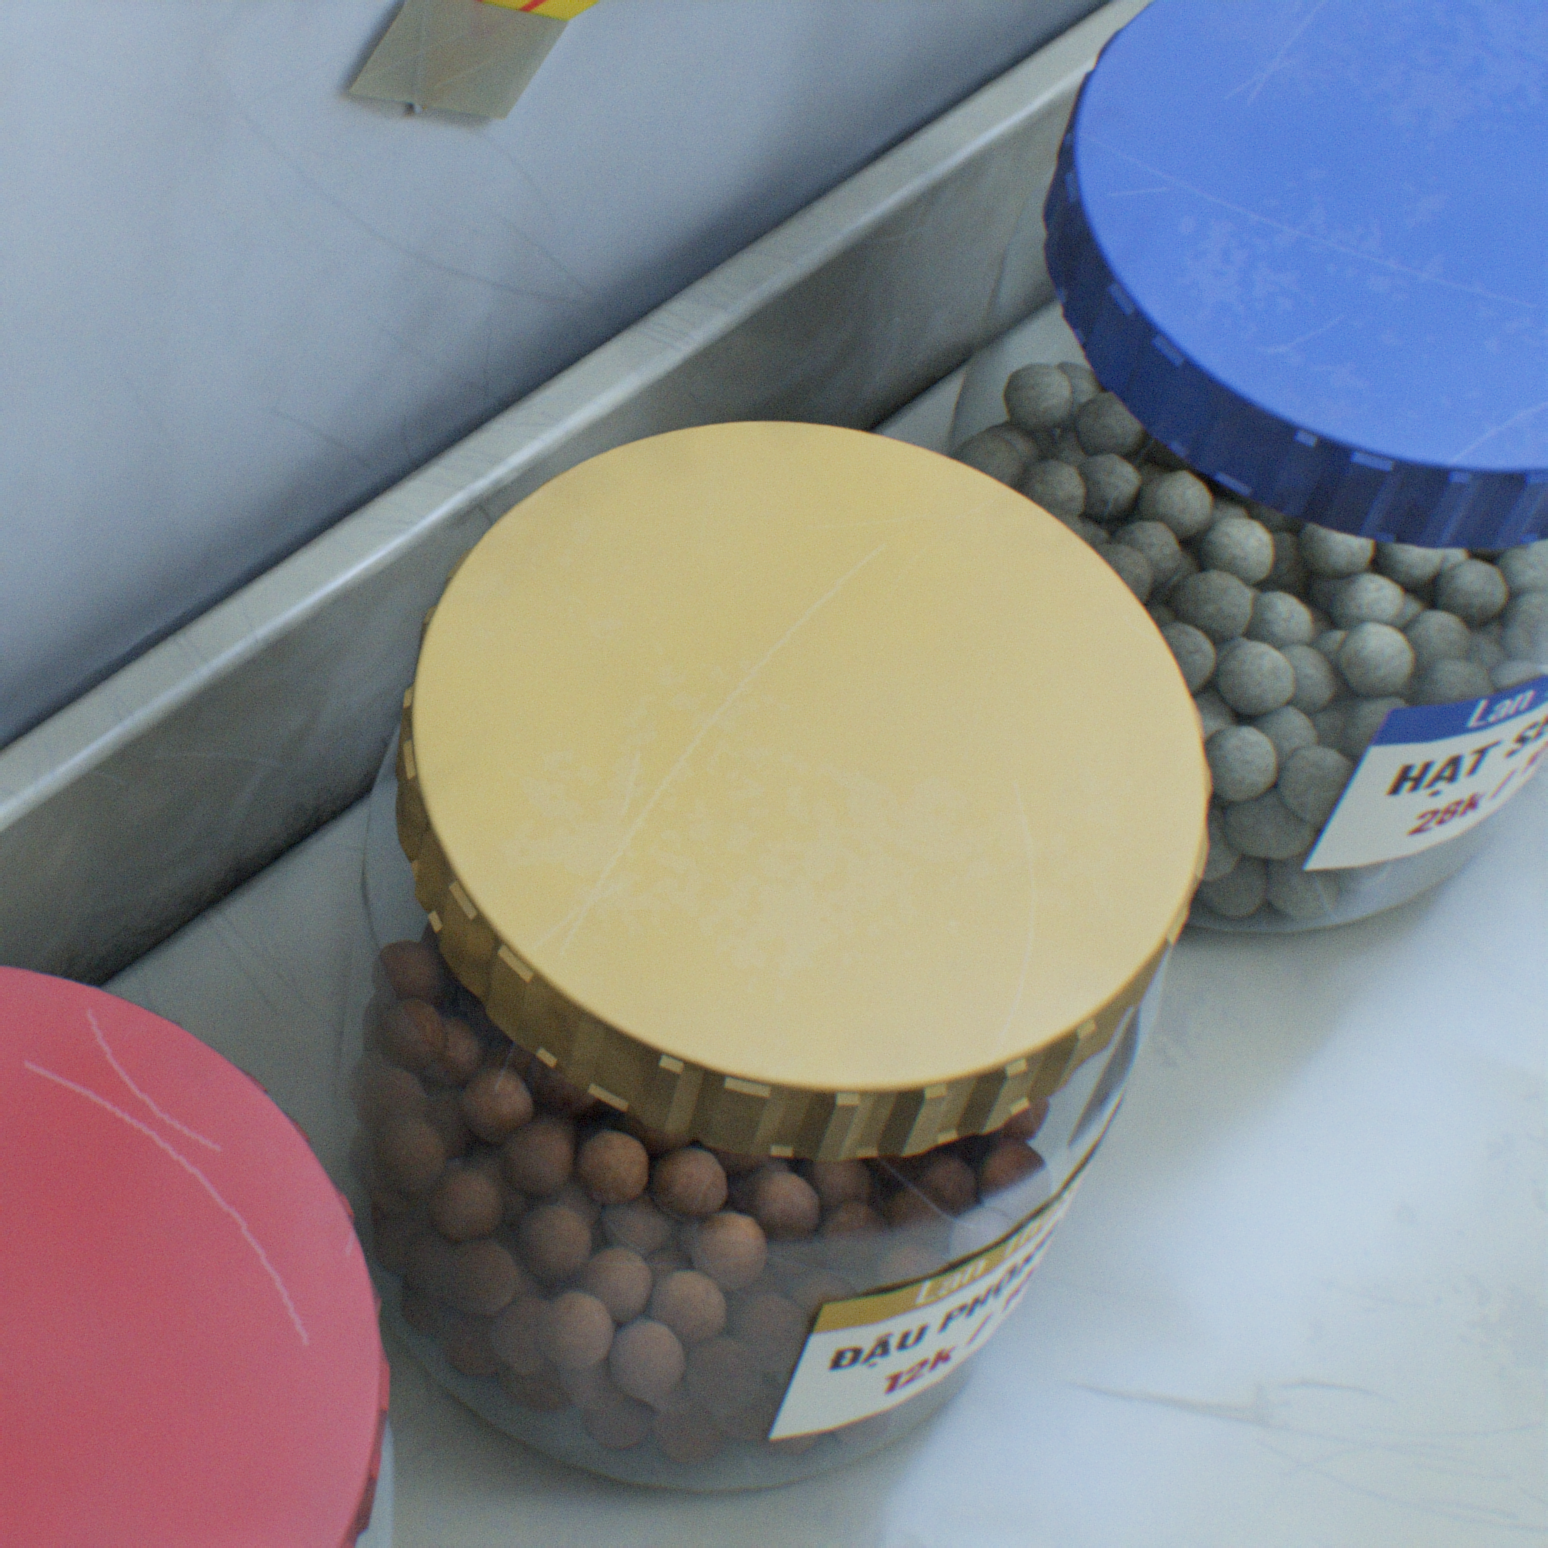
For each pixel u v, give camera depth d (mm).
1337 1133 599
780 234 617
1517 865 633
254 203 507
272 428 557
